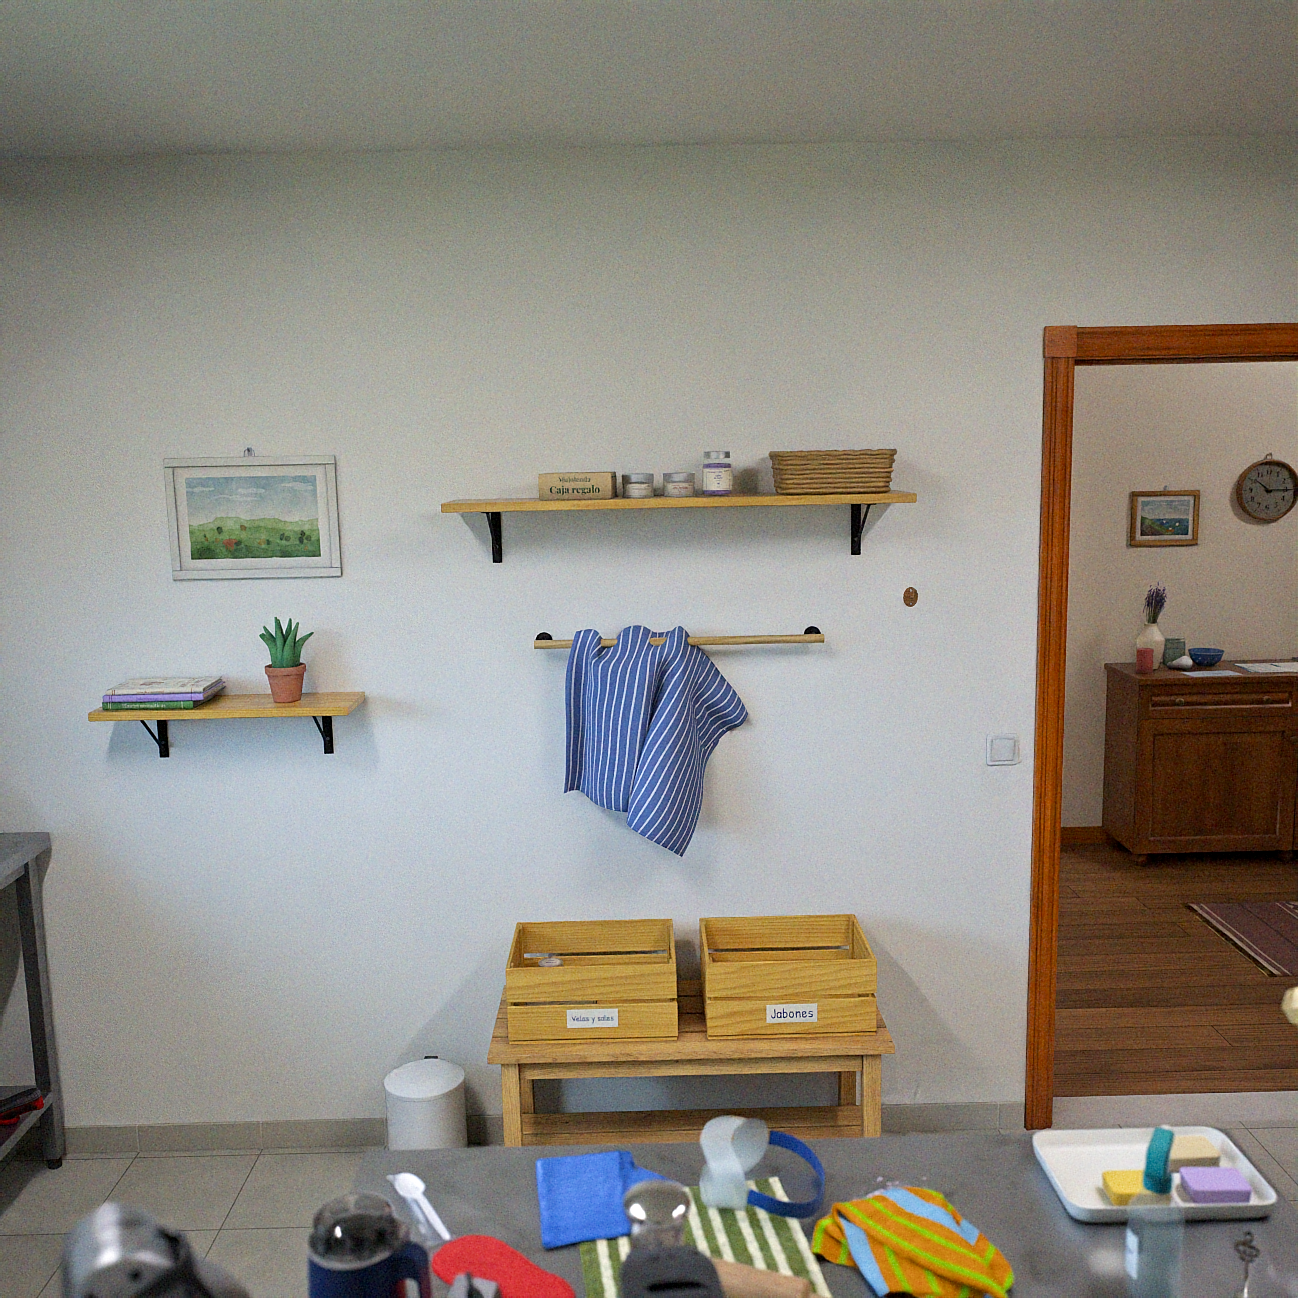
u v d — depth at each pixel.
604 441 3.152
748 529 3.190
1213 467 5.621
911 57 2.393
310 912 3.329
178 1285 0.864
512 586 3.204
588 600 3.212
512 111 2.712
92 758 3.258
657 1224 1.207
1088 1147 1.728
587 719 3.201
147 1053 3.383
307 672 3.231
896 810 3.307
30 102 2.568
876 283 3.102
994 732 3.278
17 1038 3.372
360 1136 3.414
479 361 3.118
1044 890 3.328
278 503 3.155
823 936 3.279
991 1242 1.533
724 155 3.052
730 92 2.603
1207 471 5.624
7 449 3.136
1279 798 5.449
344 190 3.052
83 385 3.115
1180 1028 4.001
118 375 3.112
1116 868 5.508
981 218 3.082
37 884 3.248
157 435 3.135
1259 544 5.677
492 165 3.048
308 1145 3.416
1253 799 5.445
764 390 3.138
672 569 3.203
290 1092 3.405
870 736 3.276
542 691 3.246
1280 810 5.454
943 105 2.737
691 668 3.158
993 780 3.298
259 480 3.146
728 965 2.980
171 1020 3.369
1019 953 3.372
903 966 3.373
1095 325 3.124
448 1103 3.172
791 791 3.295
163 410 3.126
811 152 3.053
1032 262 3.099
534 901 3.332
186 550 3.171
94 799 3.275
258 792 3.277
